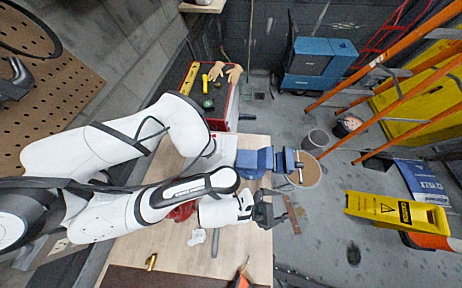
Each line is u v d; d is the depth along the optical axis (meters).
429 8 1.370
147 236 0.500
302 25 1.646
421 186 1.333
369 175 1.485
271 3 1.481
